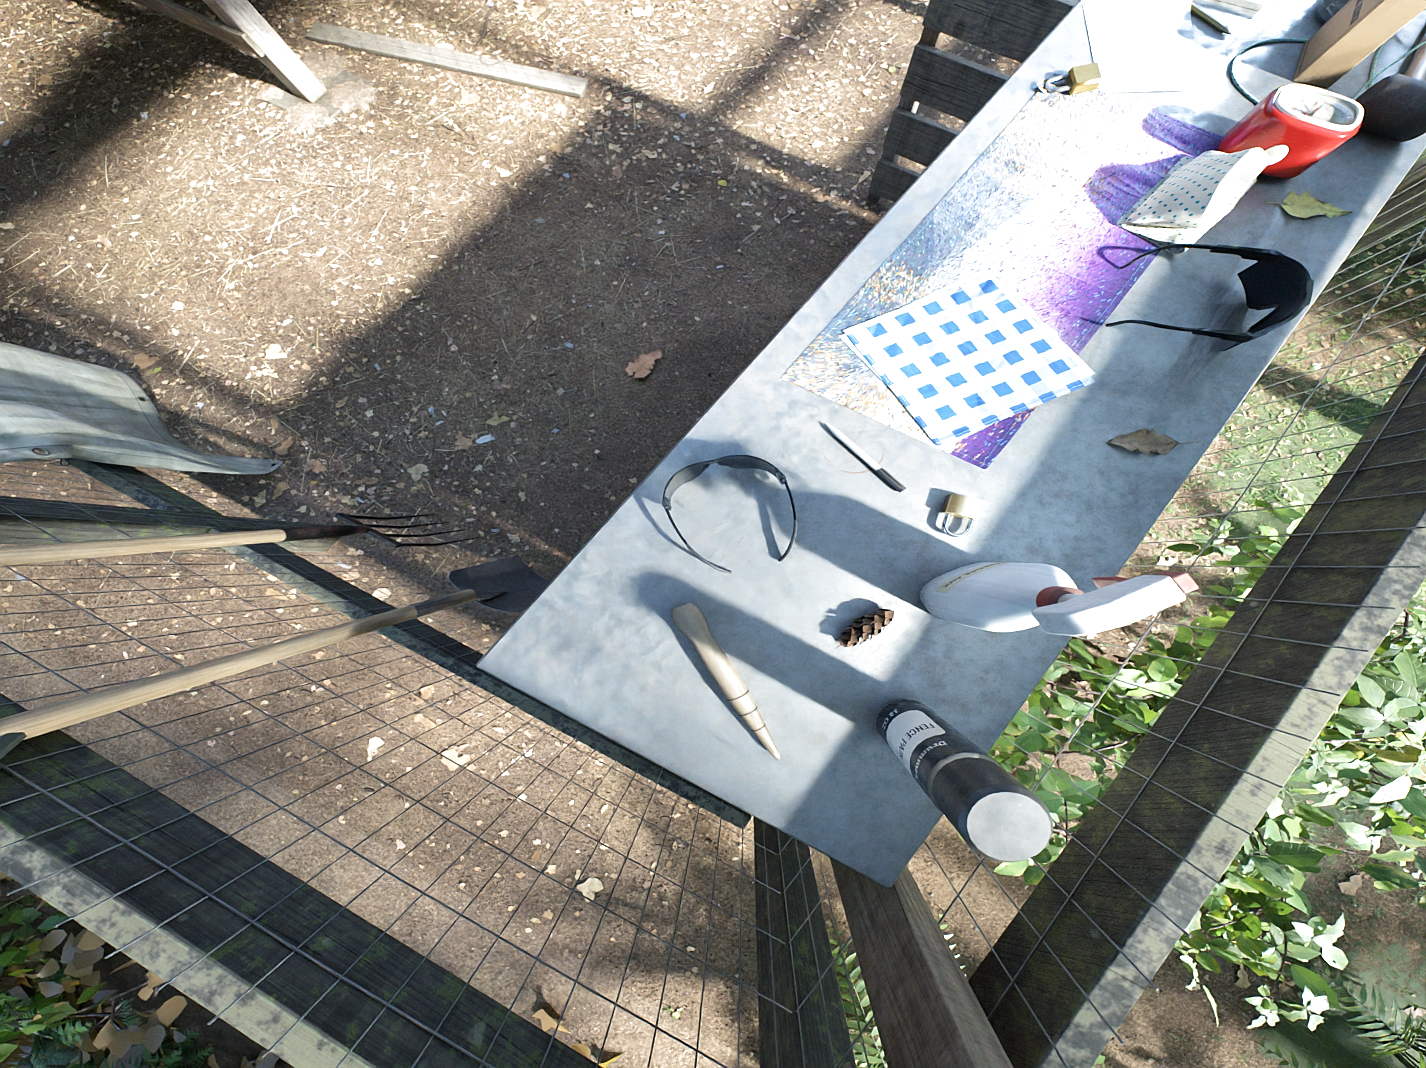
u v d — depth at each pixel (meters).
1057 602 0.349
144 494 1.075
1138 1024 1.185
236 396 1.482
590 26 1.707
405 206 1.589
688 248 1.556
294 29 1.713
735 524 0.537
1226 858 0.354
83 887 0.375
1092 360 0.567
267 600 1.377
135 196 1.605
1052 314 0.576
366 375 1.488
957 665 0.510
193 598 1.379
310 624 1.364
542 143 1.627
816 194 1.583
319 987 0.380
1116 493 0.540
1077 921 0.383
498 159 1.618
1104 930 0.364
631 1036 1.188
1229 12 0.649
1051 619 0.322
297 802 1.286
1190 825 0.365
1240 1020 1.185
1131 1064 1.171
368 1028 0.369
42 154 1.636
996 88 1.113
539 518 1.410
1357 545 0.409
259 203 1.596
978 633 0.515
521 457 1.442
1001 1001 0.384
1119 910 0.365
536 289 1.535
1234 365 0.564
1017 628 0.393
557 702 0.507
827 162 1.605
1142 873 0.369
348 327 1.518
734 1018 1.194
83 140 1.644
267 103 1.663
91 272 1.553
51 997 1.203
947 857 1.251
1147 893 0.357
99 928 0.369
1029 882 0.747
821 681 0.508
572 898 1.242
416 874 1.254
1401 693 0.701
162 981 1.210
